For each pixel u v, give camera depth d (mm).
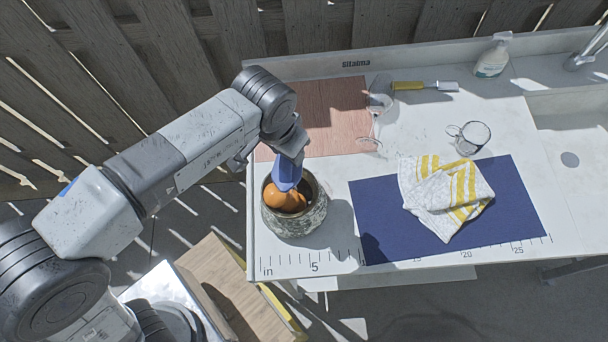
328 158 1045
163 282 854
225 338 817
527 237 914
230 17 1127
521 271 1752
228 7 1093
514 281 1735
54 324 364
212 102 455
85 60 1328
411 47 1084
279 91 474
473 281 1746
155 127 1655
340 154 1046
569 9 1197
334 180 1015
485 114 1076
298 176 729
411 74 1153
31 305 323
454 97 1107
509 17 1209
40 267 335
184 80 1378
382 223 950
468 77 1135
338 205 983
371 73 1164
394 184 994
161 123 1629
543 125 1225
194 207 1991
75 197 365
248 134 476
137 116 1667
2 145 1717
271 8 1138
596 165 1155
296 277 911
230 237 1907
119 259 1893
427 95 1116
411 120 1082
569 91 1118
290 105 503
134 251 1906
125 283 1839
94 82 1361
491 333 1648
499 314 1679
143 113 1551
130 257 1894
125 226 378
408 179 988
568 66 1111
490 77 1115
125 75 1330
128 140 1741
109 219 358
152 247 1910
